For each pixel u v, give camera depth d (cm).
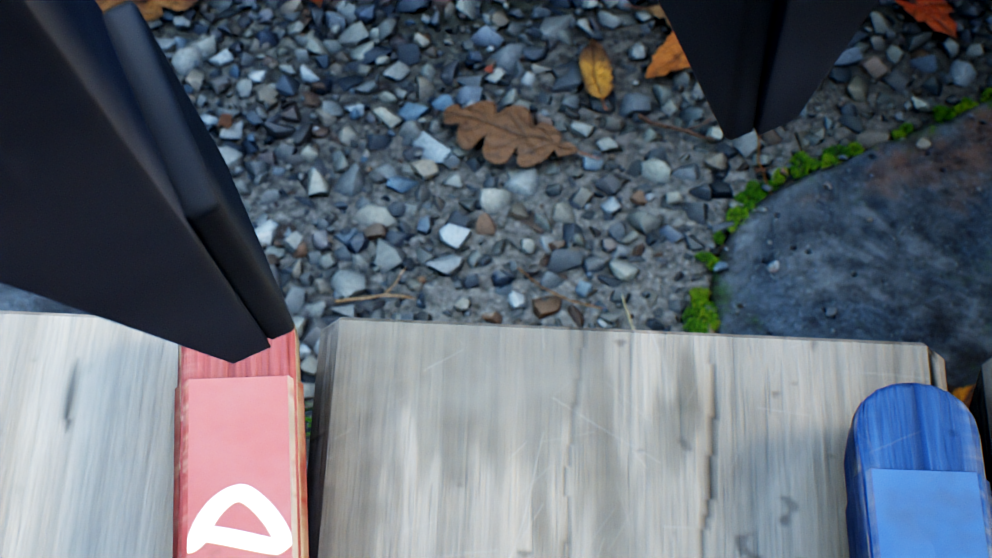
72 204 11.8
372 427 36.9
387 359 37.8
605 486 36.1
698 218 147.9
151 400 37.4
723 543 35.3
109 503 36.2
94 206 12.0
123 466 36.7
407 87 156.3
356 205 149.9
